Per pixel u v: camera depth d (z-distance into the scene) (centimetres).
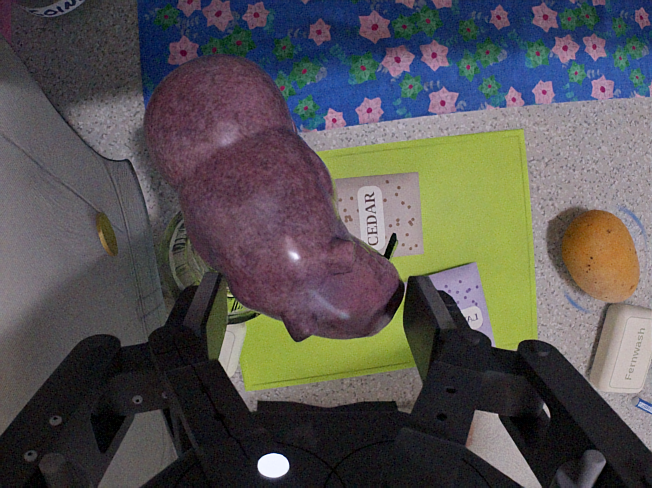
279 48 37.5
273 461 7.4
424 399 9.4
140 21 36.5
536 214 40.8
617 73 39.2
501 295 41.5
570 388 10.5
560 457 9.9
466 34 38.2
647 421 44.8
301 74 37.9
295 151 14.1
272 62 37.6
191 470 8.1
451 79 38.7
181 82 13.9
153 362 11.6
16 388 16.3
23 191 17.5
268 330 40.7
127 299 26.0
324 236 13.5
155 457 25.6
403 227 38.7
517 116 39.5
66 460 8.6
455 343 12.2
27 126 18.7
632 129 40.2
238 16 37.0
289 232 13.0
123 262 26.3
